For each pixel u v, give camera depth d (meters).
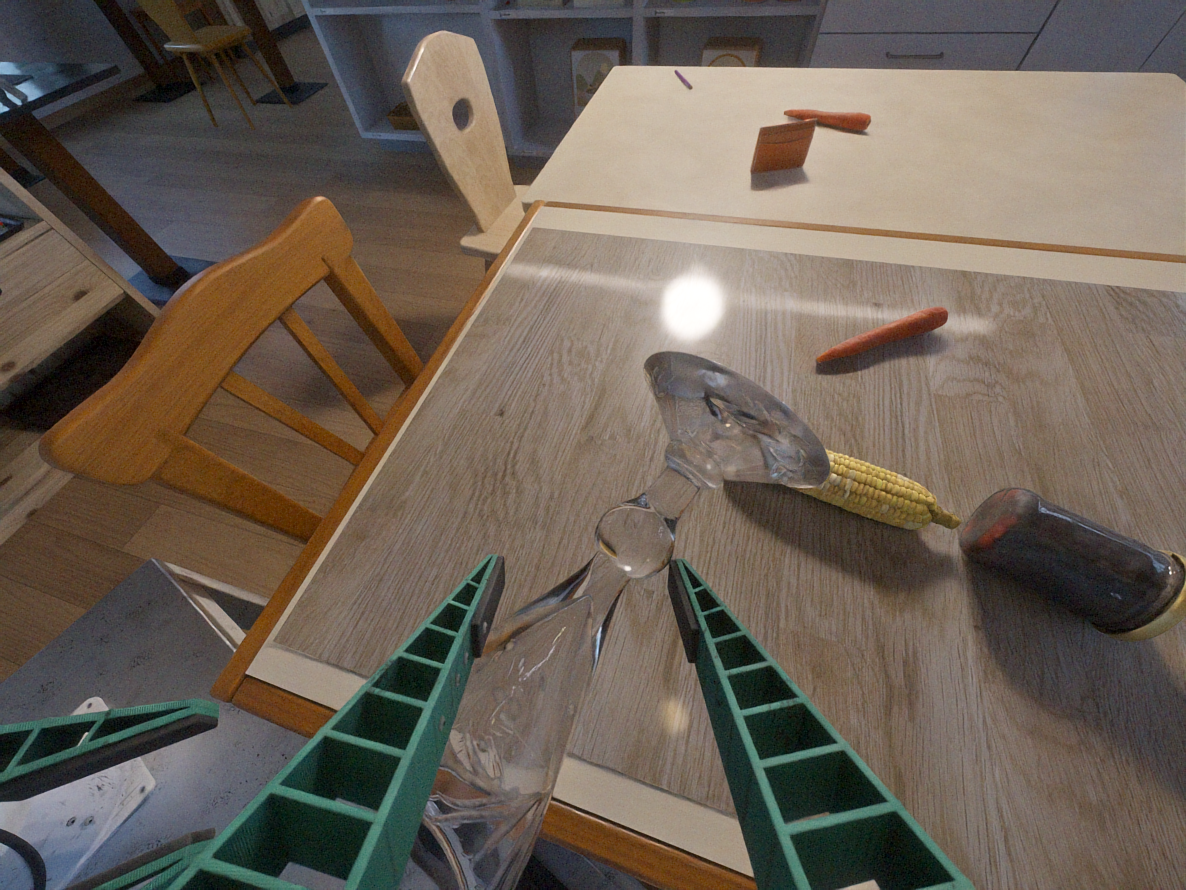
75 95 3.467
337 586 0.394
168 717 0.090
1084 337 0.495
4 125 1.479
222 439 1.497
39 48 3.246
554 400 0.498
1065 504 0.389
